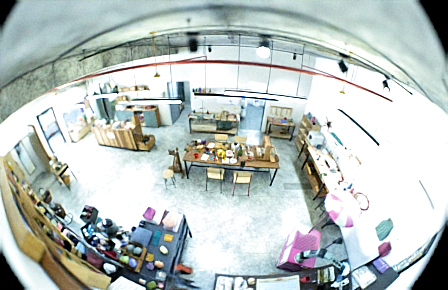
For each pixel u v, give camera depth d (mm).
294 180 3882
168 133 5987
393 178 1230
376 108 1776
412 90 767
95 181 3544
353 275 607
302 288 1001
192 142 4049
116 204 3037
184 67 5080
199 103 5823
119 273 1152
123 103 6147
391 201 1150
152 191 3534
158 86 1630
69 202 2673
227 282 1120
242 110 7222
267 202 3327
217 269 2046
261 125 6148
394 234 795
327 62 3476
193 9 664
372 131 1920
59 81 1053
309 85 4776
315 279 1053
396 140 1254
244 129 6333
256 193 3575
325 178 2781
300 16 613
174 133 5990
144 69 5225
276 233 2623
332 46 1253
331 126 3494
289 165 4425
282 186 3727
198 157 3631
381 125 1656
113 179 3723
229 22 1109
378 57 692
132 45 2333
